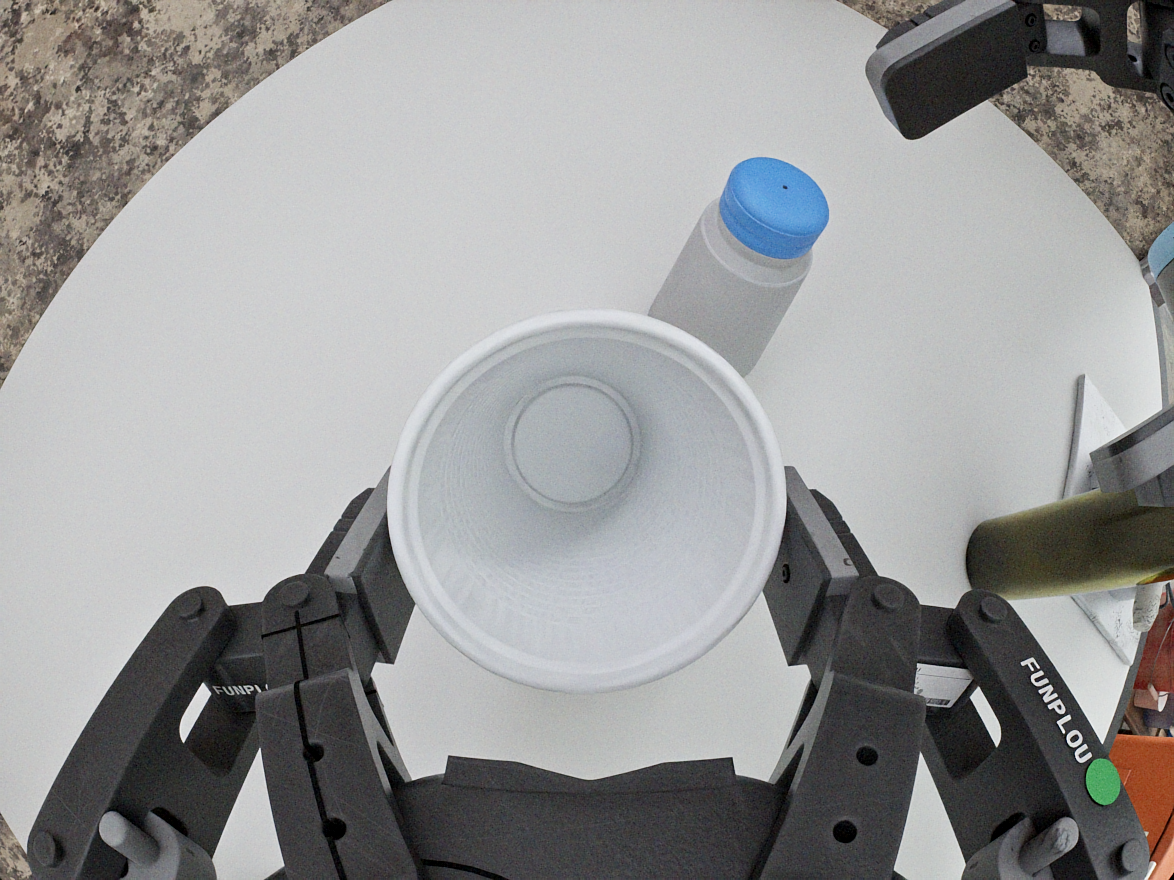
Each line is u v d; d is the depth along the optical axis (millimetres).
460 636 86
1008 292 290
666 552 121
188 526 210
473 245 263
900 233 292
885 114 75
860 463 241
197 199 271
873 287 275
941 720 61
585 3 356
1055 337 284
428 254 261
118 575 197
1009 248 306
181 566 203
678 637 93
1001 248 304
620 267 264
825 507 93
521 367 105
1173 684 462
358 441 229
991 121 375
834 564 73
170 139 272
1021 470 247
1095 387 265
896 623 59
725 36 352
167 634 54
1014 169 349
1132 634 208
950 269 288
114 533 203
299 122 294
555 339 84
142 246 258
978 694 206
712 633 89
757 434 85
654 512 139
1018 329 280
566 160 286
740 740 200
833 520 90
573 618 109
